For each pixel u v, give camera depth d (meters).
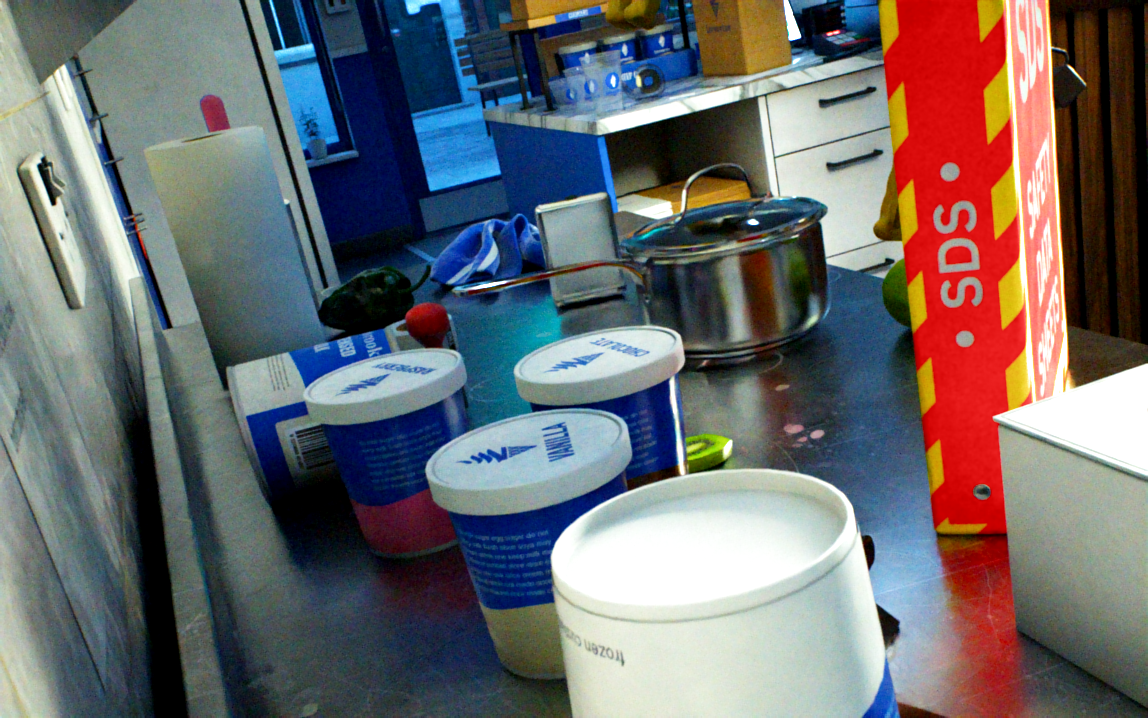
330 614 0.725
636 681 0.289
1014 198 0.590
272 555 0.824
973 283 0.610
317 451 0.876
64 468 0.500
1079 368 0.858
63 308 0.735
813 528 0.313
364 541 0.817
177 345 1.477
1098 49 1.255
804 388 0.927
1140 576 0.481
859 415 0.856
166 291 4.554
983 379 0.628
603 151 2.791
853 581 0.296
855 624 0.296
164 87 4.370
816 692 0.289
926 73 0.579
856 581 0.297
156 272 4.524
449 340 1.200
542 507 0.563
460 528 0.592
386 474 0.752
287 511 0.895
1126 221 1.293
